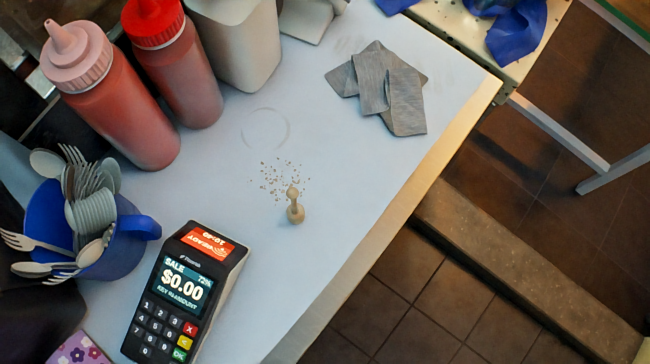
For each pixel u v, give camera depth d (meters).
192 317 0.434
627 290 1.320
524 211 1.396
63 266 0.420
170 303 0.437
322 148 0.542
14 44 0.411
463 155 1.449
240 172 0.530
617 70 1.579
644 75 1.580
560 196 1.414
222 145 0.540
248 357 0.468
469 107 0.566
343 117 0.555
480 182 1.422
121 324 0.473
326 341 1.266
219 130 0.546
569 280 1.267
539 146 1.467
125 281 0.488
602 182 1.263
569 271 1.339
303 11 0.575
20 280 0.366
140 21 0.362
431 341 1.271
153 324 0.434
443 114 0.559
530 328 1.284
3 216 0.402
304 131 0.548
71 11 0.418
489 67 0.590
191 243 0.455
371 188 0.528
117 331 0.470
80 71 0.317
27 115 0.369
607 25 1.647
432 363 1.251
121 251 0.433
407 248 1.354
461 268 1.338
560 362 1.251
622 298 1.312
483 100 0.569
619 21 0.808
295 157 0.538
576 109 1.516
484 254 1.280
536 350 1.263
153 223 0.437
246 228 0.511
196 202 0.518
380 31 0.595
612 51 1.607
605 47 1.610
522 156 1.454
